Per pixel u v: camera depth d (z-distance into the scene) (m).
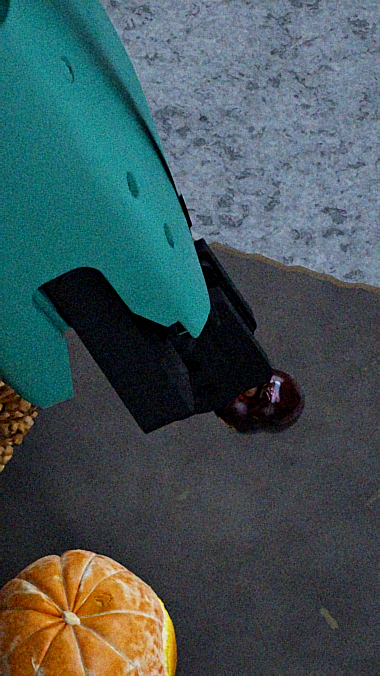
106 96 0.303
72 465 0.656
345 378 0.681
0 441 0.570
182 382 0.344
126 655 0.553
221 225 1.626
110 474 0.655
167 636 0.572
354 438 0.669
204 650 0.623
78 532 0.643
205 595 0.634
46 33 0.280
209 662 0.621
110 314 0.321
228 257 0.706
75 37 0.295
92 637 0.551
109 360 0.328
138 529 0.645
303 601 0.635
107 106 0.301
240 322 0.395
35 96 0.275
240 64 1.721
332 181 1.658
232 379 0.400
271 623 0.630
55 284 0.315
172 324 0.353
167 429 0.666
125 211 0.298
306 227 1.630
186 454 0.661
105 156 0.291
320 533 0.648
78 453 0.659
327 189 1.653
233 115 1.689
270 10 1.757
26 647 0.552
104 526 0.645
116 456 0.659
